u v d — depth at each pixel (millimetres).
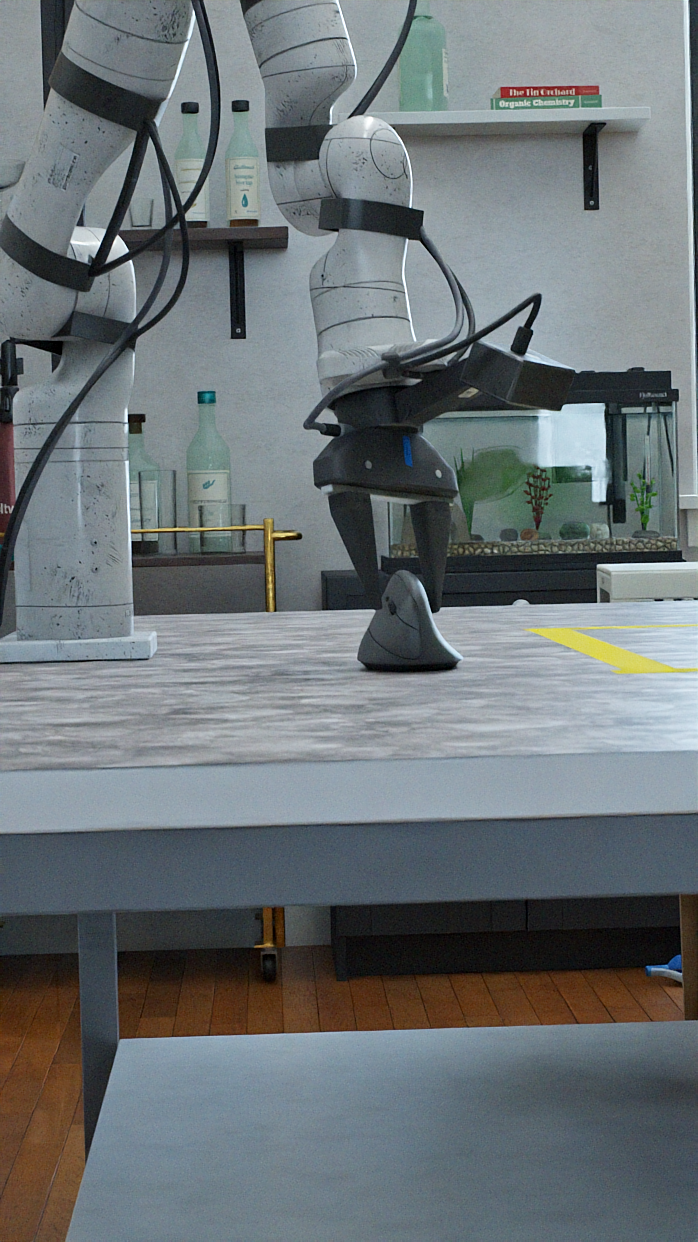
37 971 4732
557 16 4883
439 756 1235
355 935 4532
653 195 4904
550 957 4610
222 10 4863
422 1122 2519
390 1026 4152
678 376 4921
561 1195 2242
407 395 1879
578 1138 2440
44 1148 3418
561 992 4400
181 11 1986
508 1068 2747
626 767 1234
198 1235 2148
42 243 2053
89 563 2093
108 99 2001
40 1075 3860
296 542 4913
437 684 1719
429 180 4890
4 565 2069
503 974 4581
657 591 3143
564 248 4904
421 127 4771
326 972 4646
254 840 1240
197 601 4912
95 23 1983
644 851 1246
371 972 4601
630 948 4614
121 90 1999
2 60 4855
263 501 4908
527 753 1238
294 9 1907
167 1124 2538
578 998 4343
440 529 1925
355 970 4600
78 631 2093
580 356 4914
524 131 4858
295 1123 2528
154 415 4894
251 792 1229
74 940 4920
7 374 4698
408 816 1232
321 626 2573
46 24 2870
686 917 3483
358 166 1888
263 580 4914
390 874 1243
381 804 1231
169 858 1239
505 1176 2310
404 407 1881
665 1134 2446
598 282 4909
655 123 4898
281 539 4495
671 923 4548
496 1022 4162
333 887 1242
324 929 4934
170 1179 2330
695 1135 2440
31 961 4838
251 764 1229
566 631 2350
